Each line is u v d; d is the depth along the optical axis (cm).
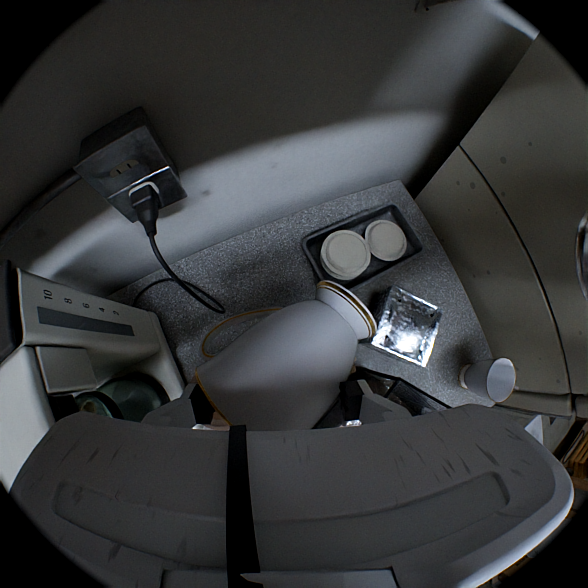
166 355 38.4
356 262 42.1
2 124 7.4
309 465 6.7
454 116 37.6
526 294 34.1
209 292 44.5
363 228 48.6
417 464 6.3
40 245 23.8
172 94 18.0
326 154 38.8
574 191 18.6
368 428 8.4
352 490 5.7
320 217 49.0
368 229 47.2
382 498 5.3
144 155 19.0
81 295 22.3
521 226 30.6
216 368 12.6
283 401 11.6
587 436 98.8
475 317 46.0
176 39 12.5
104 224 29.4
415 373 43.0
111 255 36.7
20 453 9.0
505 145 26.5
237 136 27.7
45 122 11.5
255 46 16.6
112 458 5.8
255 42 16.1
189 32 12.4
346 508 5.1
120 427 7.3
